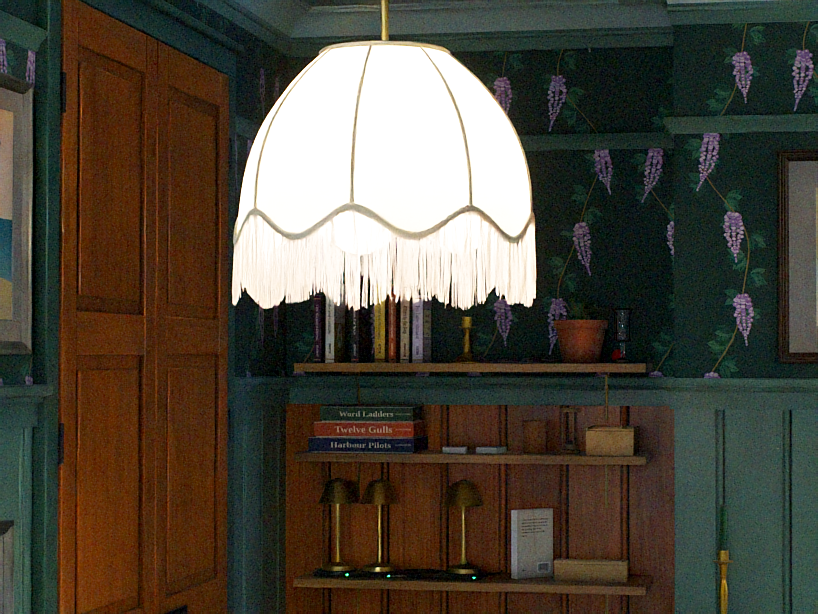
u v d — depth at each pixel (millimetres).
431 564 5576
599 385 5473
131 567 4230
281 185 2732
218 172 4900
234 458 5137
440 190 2690
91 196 3995
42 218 3758
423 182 2686
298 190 2713
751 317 5078
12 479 3657
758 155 5086
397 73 2752
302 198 2707
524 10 5517
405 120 2708
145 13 4336
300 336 5667
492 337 5560
